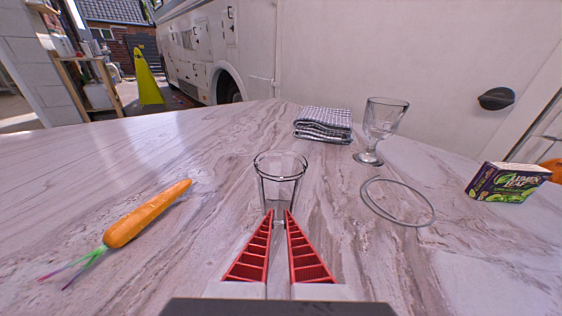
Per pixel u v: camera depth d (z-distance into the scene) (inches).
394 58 25.35
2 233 9.77
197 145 19.57
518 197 12.93
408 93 25.25
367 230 10.75
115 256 8.90
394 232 10.70
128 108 128.62
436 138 24.26
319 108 23.96
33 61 65.43
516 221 11.76
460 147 22.65
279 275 8.40
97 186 13.30
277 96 47.73
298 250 4.40
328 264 8.92
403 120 26.68
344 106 33.50
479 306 7.61
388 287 8.12
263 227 5.62
